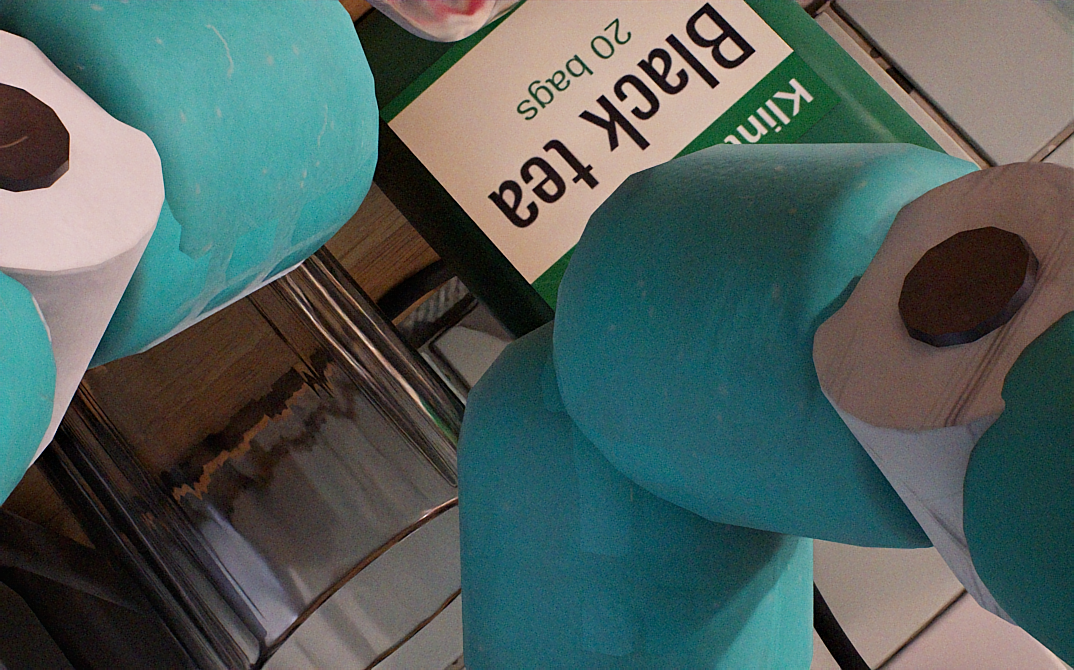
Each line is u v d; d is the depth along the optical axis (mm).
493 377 94
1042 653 504
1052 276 72
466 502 94
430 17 181
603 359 85
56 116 75
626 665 89
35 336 70
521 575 91
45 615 395
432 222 379
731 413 81
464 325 549
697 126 368
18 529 424
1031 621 69
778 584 92
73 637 396
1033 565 67
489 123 376
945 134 544
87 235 72
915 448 72
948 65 549
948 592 512
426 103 380
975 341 72
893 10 556
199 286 82
